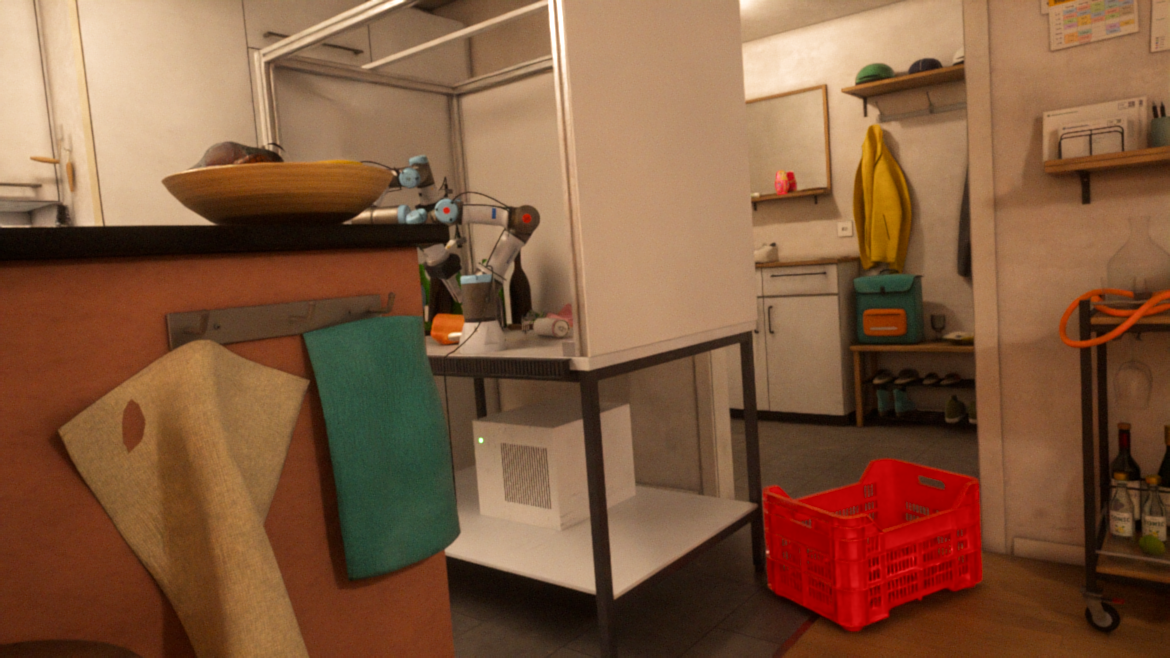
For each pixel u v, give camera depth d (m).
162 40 2.608
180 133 2.651
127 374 0.816
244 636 0.764
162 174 2.604
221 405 0.827
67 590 0.771
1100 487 2.257
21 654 0.593
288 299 0.960
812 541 2.147
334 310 1.004
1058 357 2.345
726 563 2.582
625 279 1.887
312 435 0.984
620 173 1.875
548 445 2.336
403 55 2.679
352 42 3.192
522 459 2.411
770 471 3.619
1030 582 2.274
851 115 4.529
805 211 4.763
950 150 4.221
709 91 2.215
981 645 1.946
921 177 4.328
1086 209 2.261
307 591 0.977
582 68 1.764
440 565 1.147
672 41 2.063
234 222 0.993
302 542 0.972
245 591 0.775
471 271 3.188
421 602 1.118
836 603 2.082
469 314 2.060
